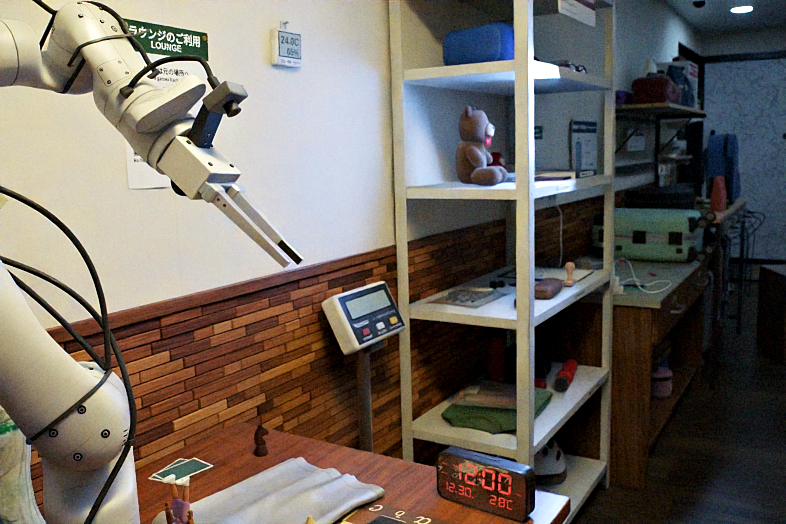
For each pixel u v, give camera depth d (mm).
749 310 5329
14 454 872
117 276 1253
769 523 2339
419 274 2162
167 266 1348
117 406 689
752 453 2880
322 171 1741
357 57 1841
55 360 659
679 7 5164
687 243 3193
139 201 1285
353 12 1816
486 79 1970
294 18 1622
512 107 2642
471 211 2466
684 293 2970
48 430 658
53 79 794
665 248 3235
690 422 3232
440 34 2214
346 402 1867
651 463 2831
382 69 1944
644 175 4689
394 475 1232
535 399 2163
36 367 650
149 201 1304
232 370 1500
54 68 804
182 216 1373
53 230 1143
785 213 6180
